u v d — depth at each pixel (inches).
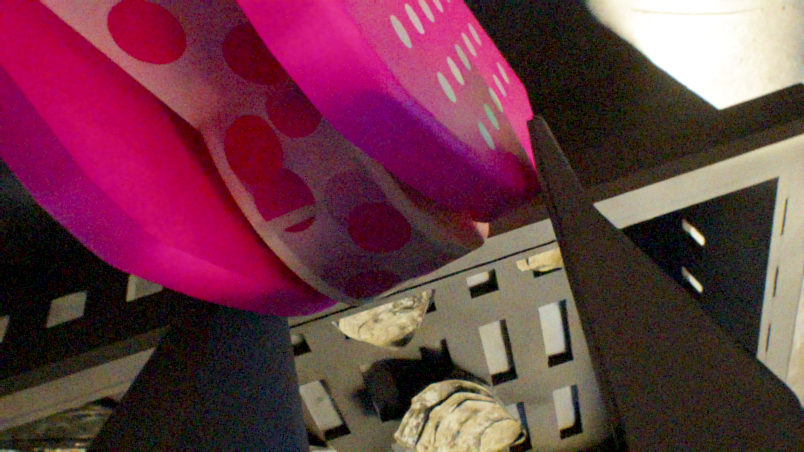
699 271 11.56
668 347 4.31
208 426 5.33
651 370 4.25
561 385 14.73
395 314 11.32
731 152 8.38
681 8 10.35
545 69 10.48
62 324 8.63
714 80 11.22
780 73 11.41
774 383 3.98
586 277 4.82
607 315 4.58
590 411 15.49
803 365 16.42
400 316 11.38
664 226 12.14
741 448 3.81
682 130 8.67
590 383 14.90
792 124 8.40
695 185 8.51
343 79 4.10
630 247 4.88
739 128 8.50
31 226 10.26
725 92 11.40
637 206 8.52
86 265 10.26
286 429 6.41
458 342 13.31
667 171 8.37
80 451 11.36
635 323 4.48
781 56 11.22
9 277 10.47
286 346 6.70
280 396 6.42
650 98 10.13
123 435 5.13
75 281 10.05
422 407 13.15
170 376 5.37
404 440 13.34
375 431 14.36
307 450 6.70
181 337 5.60
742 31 10.80
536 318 13.36
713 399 4.02
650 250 12.91
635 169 8.41
